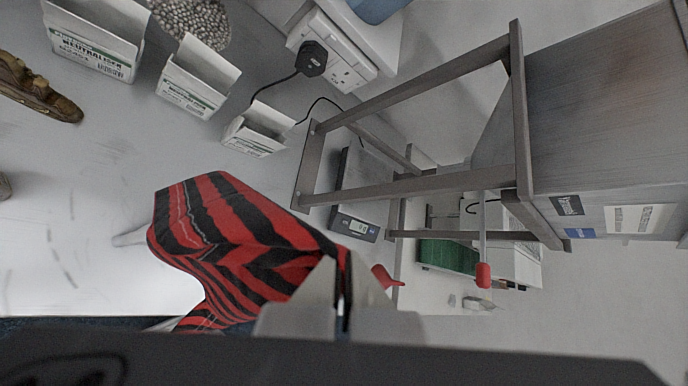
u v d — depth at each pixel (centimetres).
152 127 44.6
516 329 169.9
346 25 38.3
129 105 42.7
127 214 41.0
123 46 34.3
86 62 38.1
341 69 45.3
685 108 26.5
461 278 129.6
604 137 30.3
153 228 14.1
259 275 12.8
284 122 48.9
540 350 158.5
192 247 12.1
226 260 12.8
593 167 30.1
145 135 43.8
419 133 102.4
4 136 33.4
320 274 8.1
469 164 53.4
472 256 127.7
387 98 52.2
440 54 65.8
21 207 33.7
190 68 43.4
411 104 86.3
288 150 64.1
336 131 77.1
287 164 63.4
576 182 30.8
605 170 29.3
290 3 59.2
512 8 52.6
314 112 71.6
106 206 39.4
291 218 10.9
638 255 143.2
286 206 61.9
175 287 44.4
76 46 35.2
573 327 151.7
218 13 53.5
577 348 147.9
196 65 41.9
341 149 77.7
